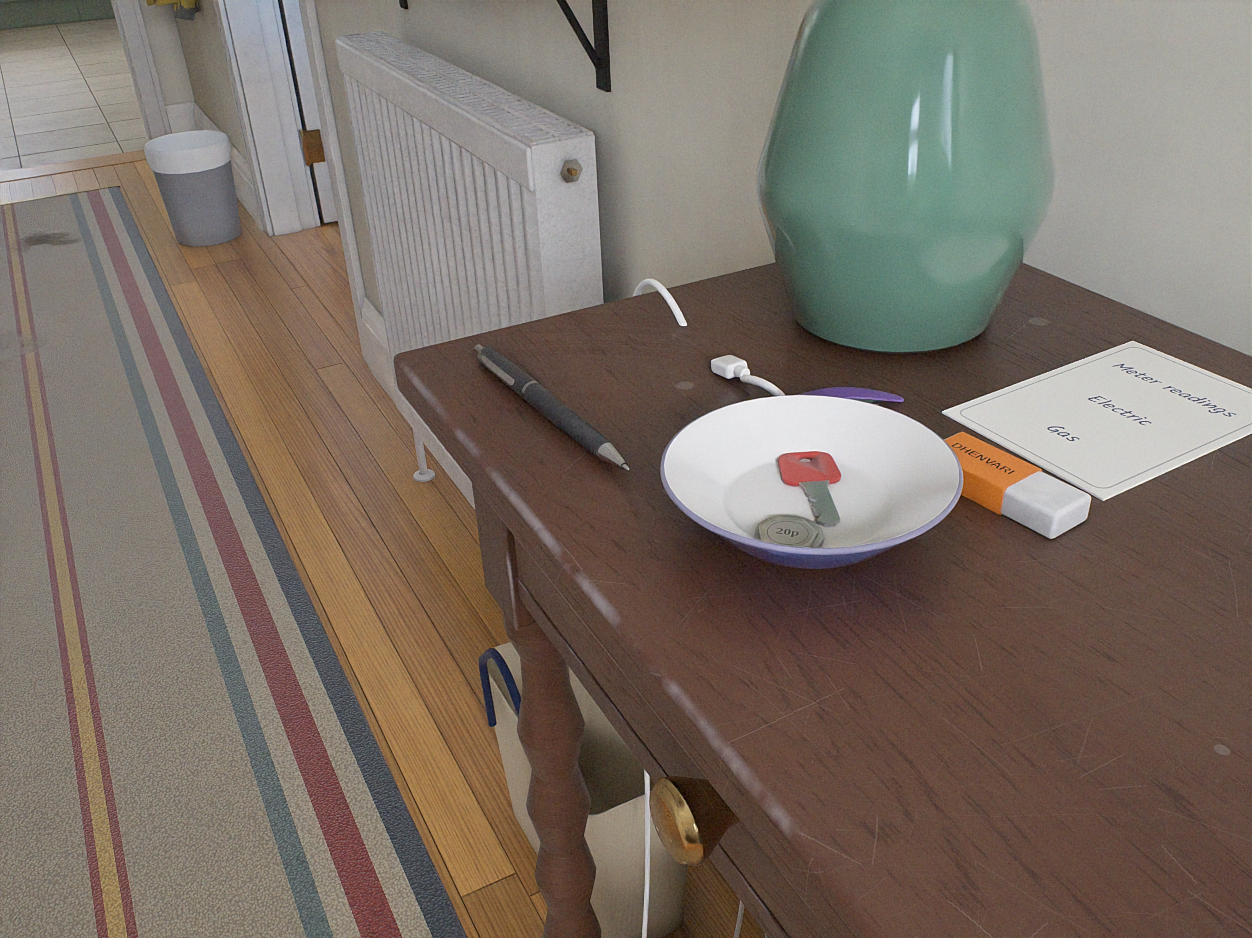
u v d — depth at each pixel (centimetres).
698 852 36.6
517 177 107.5
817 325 53.9
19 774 140.2
